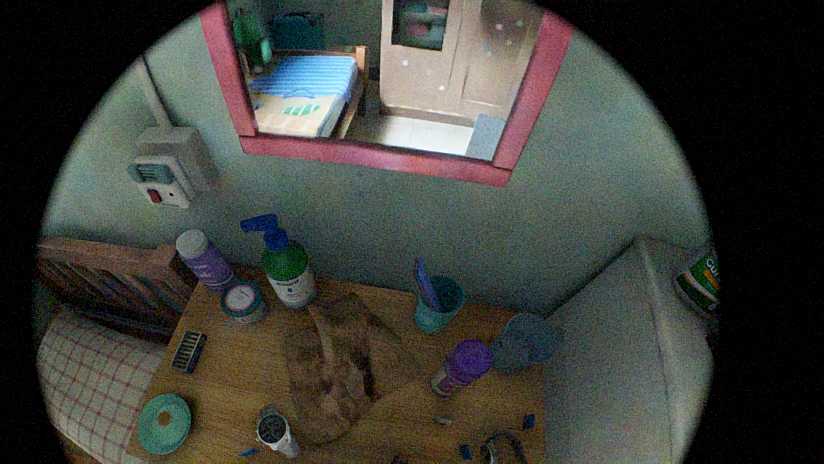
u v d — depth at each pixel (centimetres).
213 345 52.1
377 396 48.8
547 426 50.0
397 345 51.3
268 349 52.1
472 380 36.7
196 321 54.1
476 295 59.0
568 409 44.8
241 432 45.7
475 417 47.8
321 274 62.3
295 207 45.8
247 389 48.8
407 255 51.6
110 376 66.4
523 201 37.2
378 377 49.7
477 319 55.8
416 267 41.5
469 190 37.4
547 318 57.4
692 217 31.8
